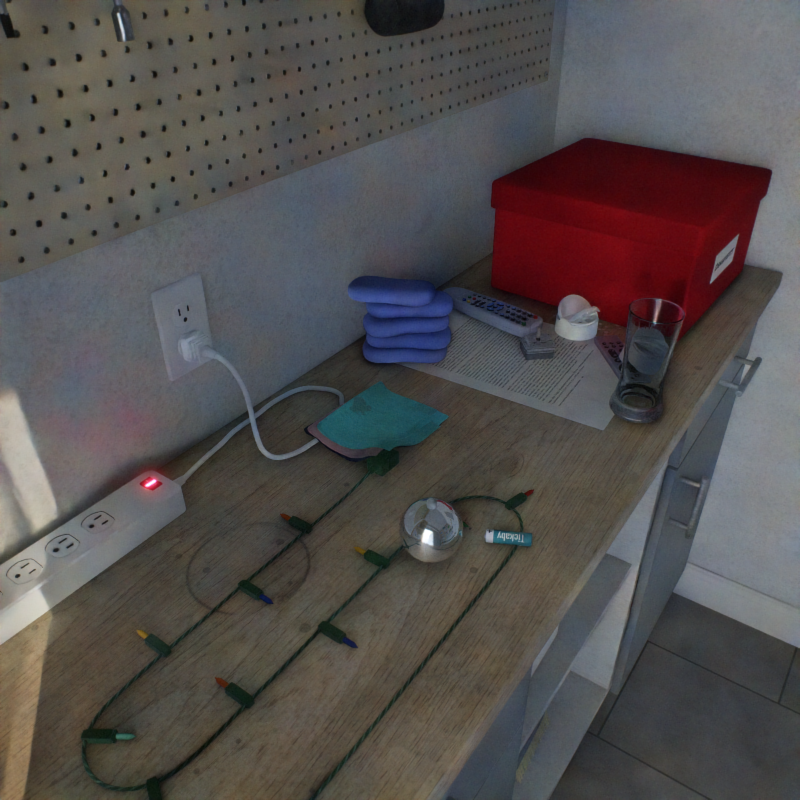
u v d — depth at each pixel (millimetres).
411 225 1190
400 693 635
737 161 1337
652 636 1772
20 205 631
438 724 613
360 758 589
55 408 755
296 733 607
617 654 1460
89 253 730
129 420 841
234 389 970
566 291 1222
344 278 1089
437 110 1101
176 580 748
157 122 716
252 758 589
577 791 1460
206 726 613
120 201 711
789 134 1267
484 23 1128
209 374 924
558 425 965
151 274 801
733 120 1309
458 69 1111
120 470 854
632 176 1224
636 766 1501
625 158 1312
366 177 1054
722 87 1295
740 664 1701
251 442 941
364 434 931
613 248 1135
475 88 1167
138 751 594
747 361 1301
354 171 1028
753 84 1264
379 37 941
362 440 917
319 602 723
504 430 957
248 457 915
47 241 663
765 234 1368
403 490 861
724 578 1782
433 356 1082
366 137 986
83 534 753
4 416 711
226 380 952
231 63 765
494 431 955
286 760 587
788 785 1460
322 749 595
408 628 696
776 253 1372
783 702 1616
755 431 1563
